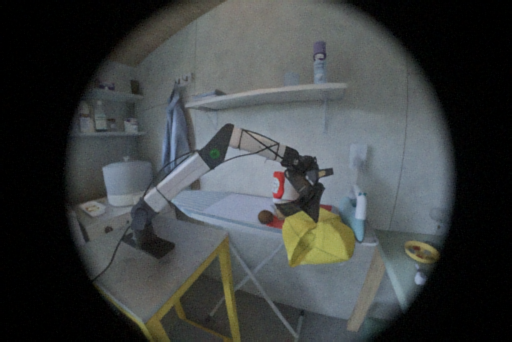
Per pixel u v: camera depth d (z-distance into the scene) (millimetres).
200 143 1029
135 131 1194
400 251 519
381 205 682
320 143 744
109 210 809
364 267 768
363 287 732
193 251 412
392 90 565
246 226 568
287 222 537
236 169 959
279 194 755
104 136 1053
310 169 561
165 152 1019
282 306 1031
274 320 922
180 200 810
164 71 1044
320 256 440
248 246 1050
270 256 781
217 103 769
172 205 1132
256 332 839
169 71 1024
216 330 841
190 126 1036
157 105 1138
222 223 609
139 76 1178
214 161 415
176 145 974
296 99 706
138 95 1121
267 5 674
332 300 886
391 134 607
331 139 720
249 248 1050
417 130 556
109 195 842
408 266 436
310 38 645
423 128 543
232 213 666
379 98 596
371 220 714
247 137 456
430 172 563
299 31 655
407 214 636
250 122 862
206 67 897
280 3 648
